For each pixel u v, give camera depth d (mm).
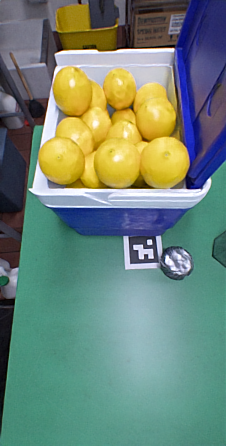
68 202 286
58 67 376
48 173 259
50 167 251
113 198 270
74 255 452
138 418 352
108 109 451
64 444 344
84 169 296
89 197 271
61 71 295
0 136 1228
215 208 479
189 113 285
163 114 298
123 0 1670
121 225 377
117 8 1522
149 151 234
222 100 212
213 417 350
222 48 215
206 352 382
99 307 415
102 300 419
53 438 347
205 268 434
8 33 1774
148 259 444
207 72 243
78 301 420
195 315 404
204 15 264
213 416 350
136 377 372
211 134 226
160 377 371
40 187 292
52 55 1751
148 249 451
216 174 510
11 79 1203
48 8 1681
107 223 368
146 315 407
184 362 378
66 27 1679
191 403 357
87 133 304
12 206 1327
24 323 409
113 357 384
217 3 231
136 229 403
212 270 432
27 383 375
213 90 232
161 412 354
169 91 385
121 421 352
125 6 1680
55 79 300
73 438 346
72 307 416
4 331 676
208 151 212
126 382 370
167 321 402
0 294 1219
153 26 1576
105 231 420
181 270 403
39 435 349
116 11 1510
